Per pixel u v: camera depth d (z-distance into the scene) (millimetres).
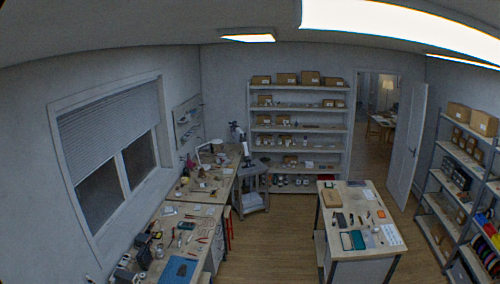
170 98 2908
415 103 3194
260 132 4224
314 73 3532
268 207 3963
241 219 3641
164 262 1845
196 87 3843
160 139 2908
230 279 2610
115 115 1947
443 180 2609
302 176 4424
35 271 854
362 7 369
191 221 2385
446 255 2263
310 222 3553
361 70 3661
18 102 844
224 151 4014
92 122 1627
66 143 1346
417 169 3917
